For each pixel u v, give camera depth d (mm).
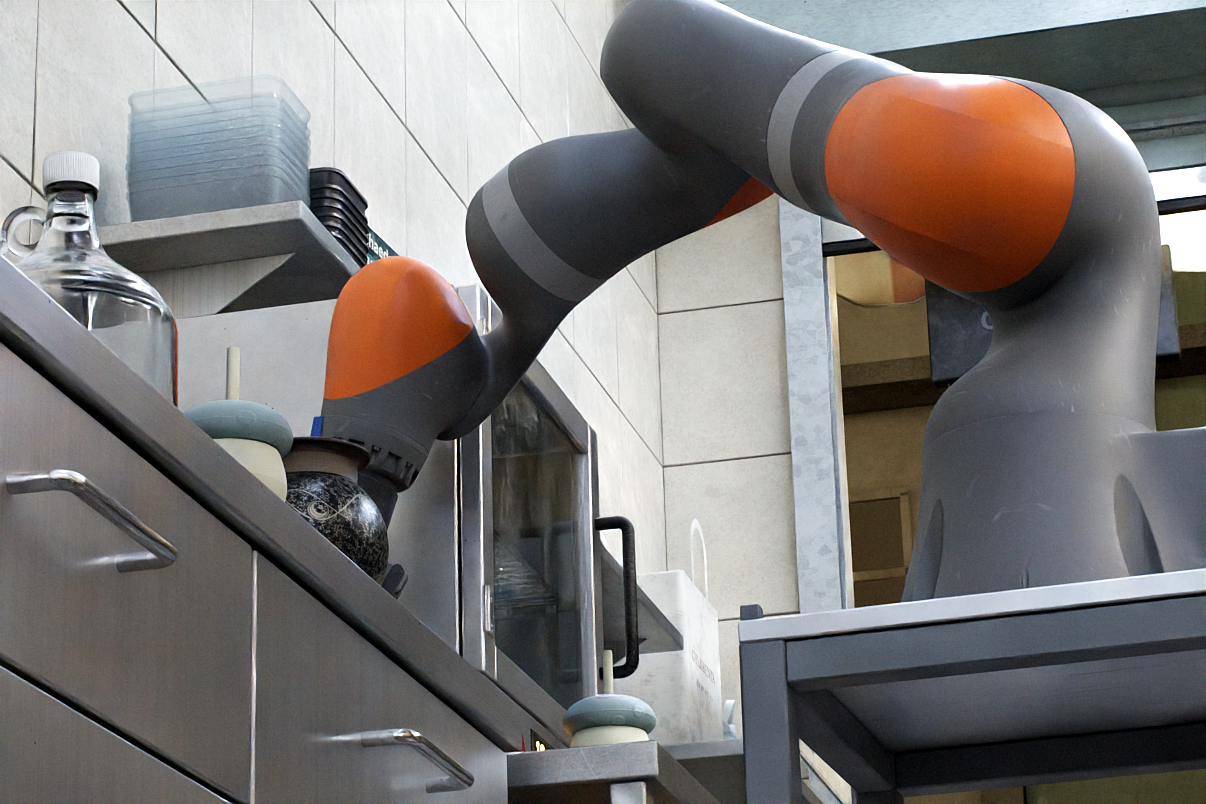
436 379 2863
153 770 1976
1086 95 5861
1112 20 5574
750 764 2123
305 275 3268
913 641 2118
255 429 2293
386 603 2450
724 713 5372
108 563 1943
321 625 2324
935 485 2284
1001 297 2364
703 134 2619
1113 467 2239
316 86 4094
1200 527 2221
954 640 2110
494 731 2719
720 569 5785
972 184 2290
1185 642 2068
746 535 5794
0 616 1782
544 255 2767
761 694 2137
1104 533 2203
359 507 2517
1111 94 5849
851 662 2127
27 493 1837
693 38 2621
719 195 2755
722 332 5941
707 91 2602
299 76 4029
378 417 2843
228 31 3782
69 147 3258
